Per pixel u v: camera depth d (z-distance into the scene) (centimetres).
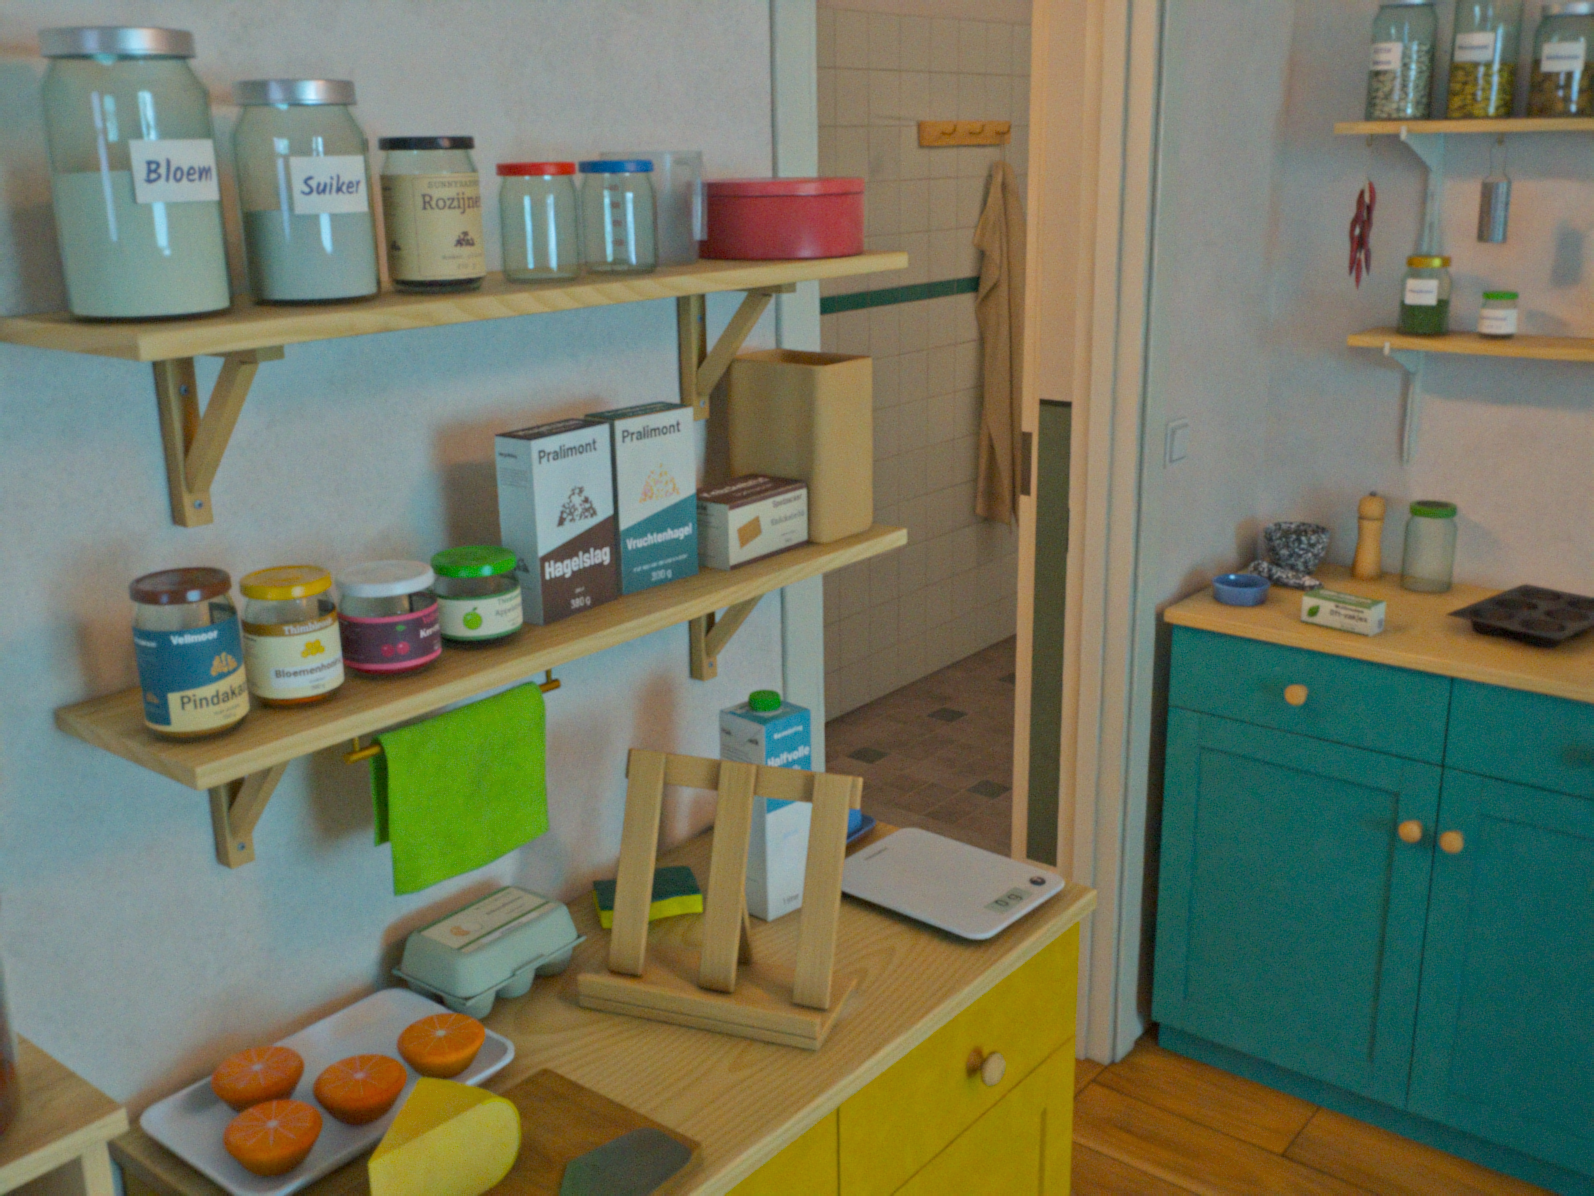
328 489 137.4
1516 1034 249.1
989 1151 162.5
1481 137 264.2
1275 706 261.5
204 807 133.0
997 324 488.3
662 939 159.9
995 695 485.3
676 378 169.7
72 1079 107.5
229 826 132.4
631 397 164.8
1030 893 164.4
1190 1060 292.3
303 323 109.4
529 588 139.3
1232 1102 279.4
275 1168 121.4
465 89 141.8
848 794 144.5
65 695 121.8
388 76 135.3
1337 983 266.8
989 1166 164.8
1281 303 292.3
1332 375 289.3
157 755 111.6
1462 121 249.0
